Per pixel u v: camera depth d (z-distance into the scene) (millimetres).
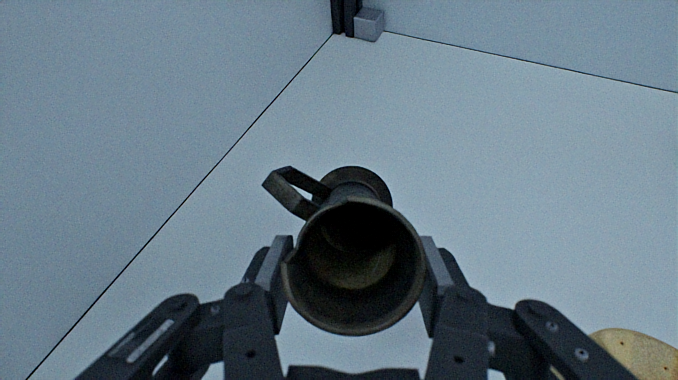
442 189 393
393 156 427
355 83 512
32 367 314
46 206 275
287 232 377
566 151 410
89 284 336
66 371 314
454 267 126
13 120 236
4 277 266
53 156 267
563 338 85
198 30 345
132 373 78
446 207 379
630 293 313
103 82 280
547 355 84
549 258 337
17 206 257
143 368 81
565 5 435
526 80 486
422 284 119
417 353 299
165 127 351
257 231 381
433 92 487
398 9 544
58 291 310
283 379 70
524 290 322
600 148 408
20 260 272
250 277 122
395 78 511
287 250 135
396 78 511
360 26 557
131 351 84
